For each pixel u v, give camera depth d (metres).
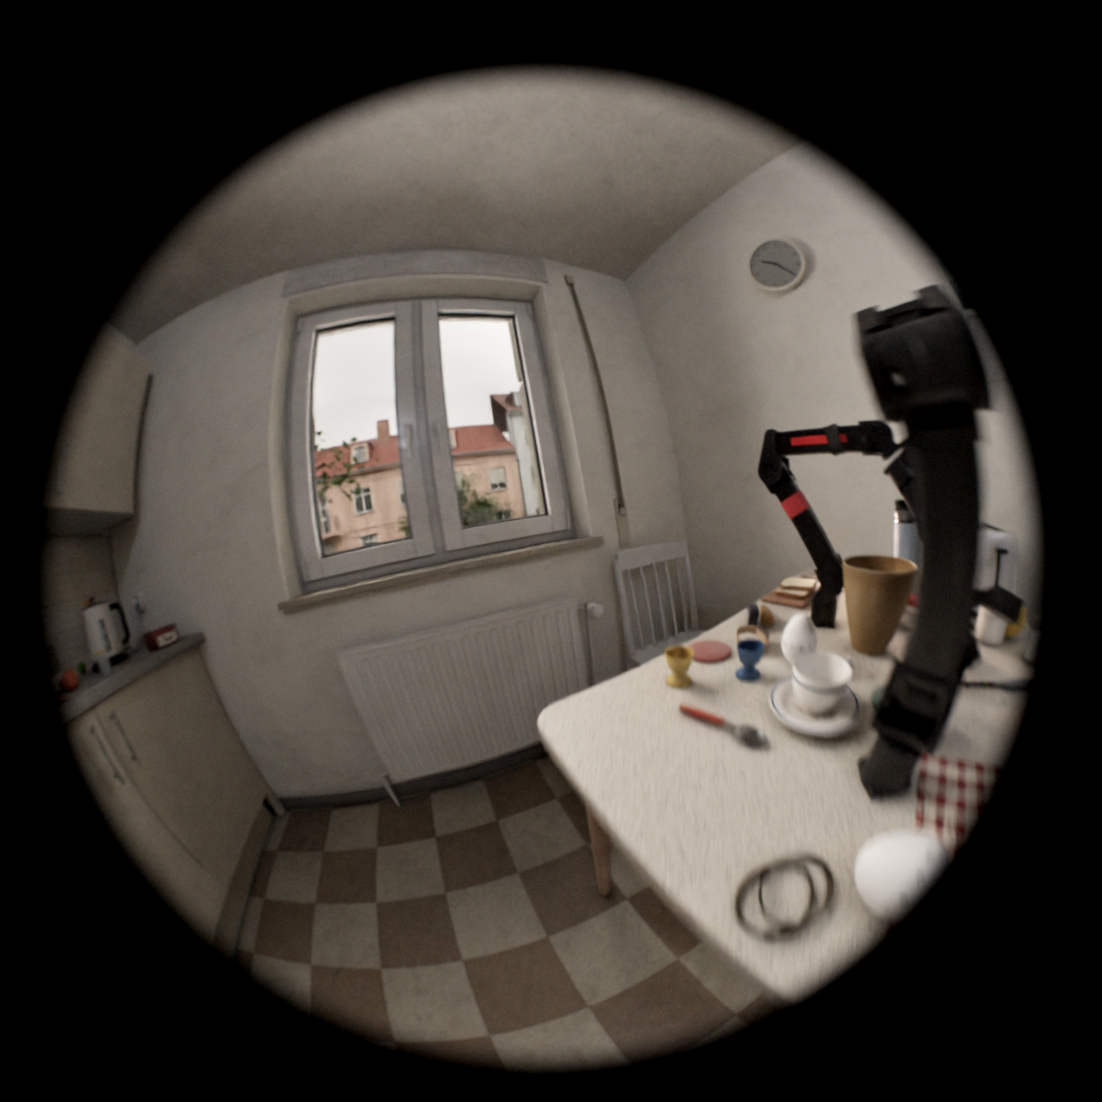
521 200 0.572
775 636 0.459
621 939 0.323
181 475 0.514
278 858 0.447
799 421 0.706
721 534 1.195
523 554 1.034
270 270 0.460
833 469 0.640
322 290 0.632
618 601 1.265
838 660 0.238
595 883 0.526
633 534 1.268
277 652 0.751
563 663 1.076
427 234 0.673
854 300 0.296
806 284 0.413
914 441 0.061
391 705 0.844
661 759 0.272
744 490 1.026
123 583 0.371
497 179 0.442
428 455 1.035
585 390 1.123
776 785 0.177
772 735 0.243
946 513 0.056
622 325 1.175
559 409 1.180
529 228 0.749
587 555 1.185
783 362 0.666
